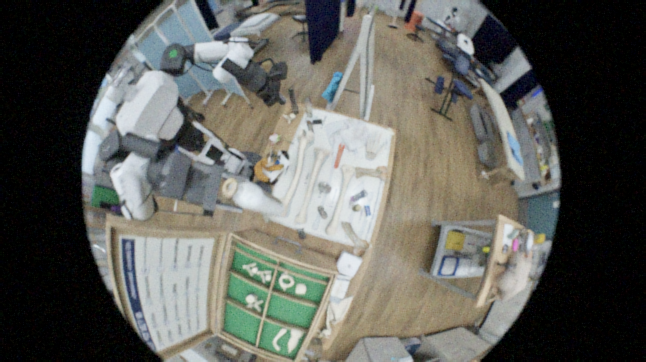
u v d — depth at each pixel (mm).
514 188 1394
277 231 642
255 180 696
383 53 2085
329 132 749
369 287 1255
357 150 726
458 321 962
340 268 575
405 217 1417
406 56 2110
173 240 250
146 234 170
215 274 397
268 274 443
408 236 1369
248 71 319
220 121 1719
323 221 651
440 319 1039
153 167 148
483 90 1232
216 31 1540
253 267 446
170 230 225
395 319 1125
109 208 748
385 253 1337
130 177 110
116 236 87
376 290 1242
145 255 157
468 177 1508
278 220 653
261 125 1675
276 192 682
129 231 124
